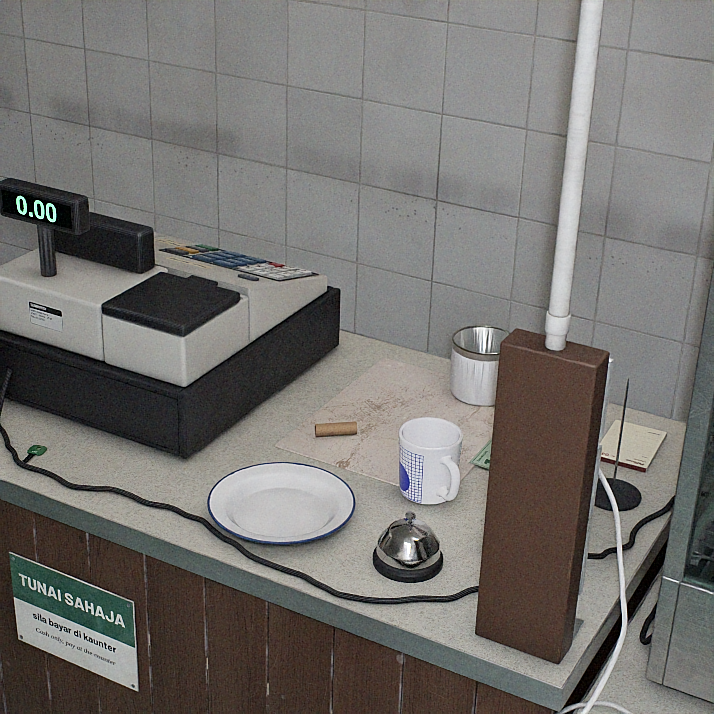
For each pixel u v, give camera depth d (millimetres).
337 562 1563
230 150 3218
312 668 1573
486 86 2819
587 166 2775
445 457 1641
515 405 1306
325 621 1508
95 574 1707
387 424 1857
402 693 1516
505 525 1369
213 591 1608
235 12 3060
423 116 2921
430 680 1485
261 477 1698
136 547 1621
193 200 3335
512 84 2788
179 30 3157
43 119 3481
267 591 1536
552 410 1287
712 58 2561
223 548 1581
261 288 1829
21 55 3434
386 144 2995
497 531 1377
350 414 1880
